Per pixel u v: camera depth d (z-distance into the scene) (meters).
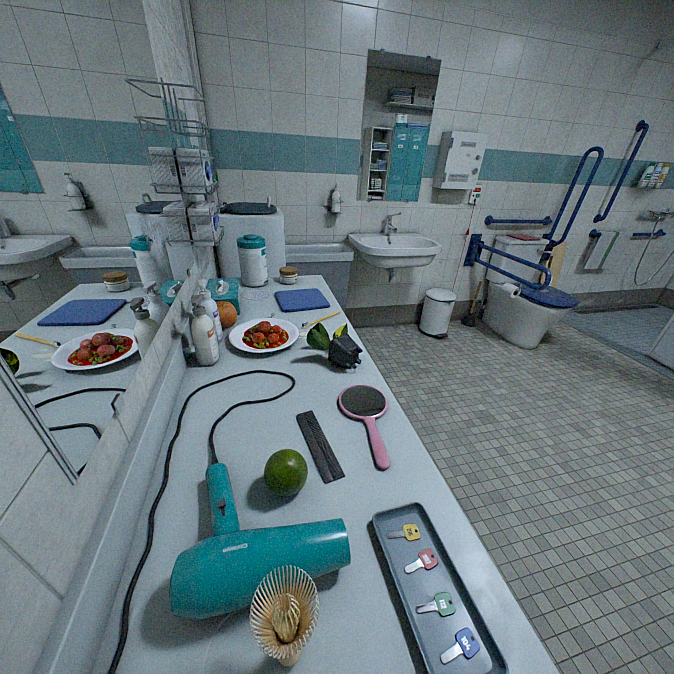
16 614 0.254
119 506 0.400
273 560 0.355
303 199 2.030
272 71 1.659
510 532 1.221
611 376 2.209
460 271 2.642
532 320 2.339
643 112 2.313
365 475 0.535
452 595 0.388
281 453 0.485
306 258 1.952
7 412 0.262
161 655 0.332
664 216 2.797
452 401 1.891
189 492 0.493
